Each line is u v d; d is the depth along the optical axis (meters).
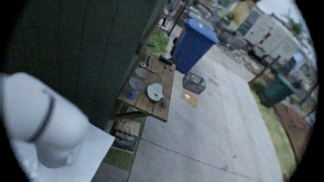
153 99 0.985
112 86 0.806
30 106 0.211
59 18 0.585
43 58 0.762
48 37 0.662
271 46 7.822
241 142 2.524
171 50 3.363
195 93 2.884
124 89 0.954
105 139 0.671
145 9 0.513
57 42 0.673
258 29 7.455
